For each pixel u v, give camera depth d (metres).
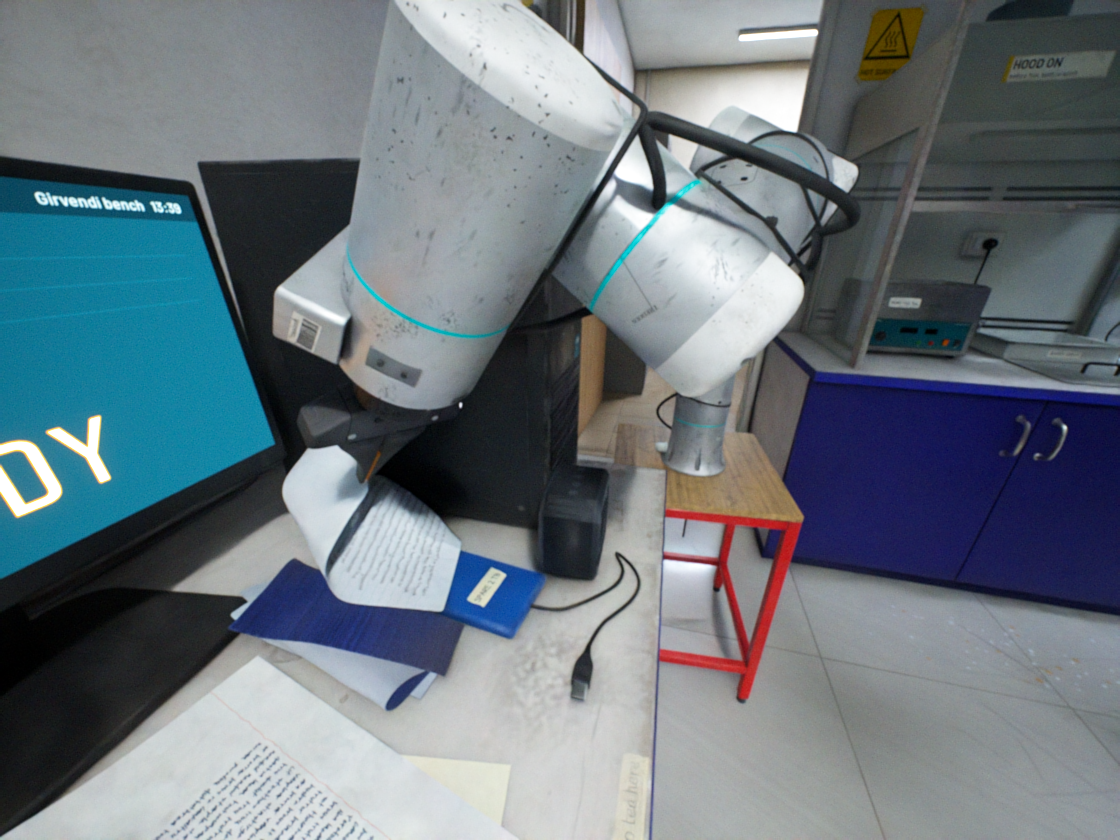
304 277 0.226
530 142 0.152
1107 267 1.494
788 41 3.360
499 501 0.516
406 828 0.257
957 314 1.370
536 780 0.283
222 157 0.536
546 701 0.332
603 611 0.414
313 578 0.409
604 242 0.235
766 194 0.282
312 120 0.657
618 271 0.239
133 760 0.287
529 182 0.164
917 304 1.384
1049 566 1.332
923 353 1.435
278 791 0.273
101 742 0.287
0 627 0.329
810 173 0.207
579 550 0.419
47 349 0.287
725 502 0.898
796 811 0.893
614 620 0.405
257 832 0.254
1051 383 1.181
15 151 0.370
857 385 1.256
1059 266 1.523
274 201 0.431
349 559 0.408
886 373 1.241
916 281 1.572
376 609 0.373
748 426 2.046
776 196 0.285
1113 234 1.457
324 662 0.338
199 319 0.378
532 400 0.453
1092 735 1.047
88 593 0.405
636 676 0.352
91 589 0.426
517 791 0.277
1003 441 1.224
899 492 1.351
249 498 0.580
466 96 0.142
